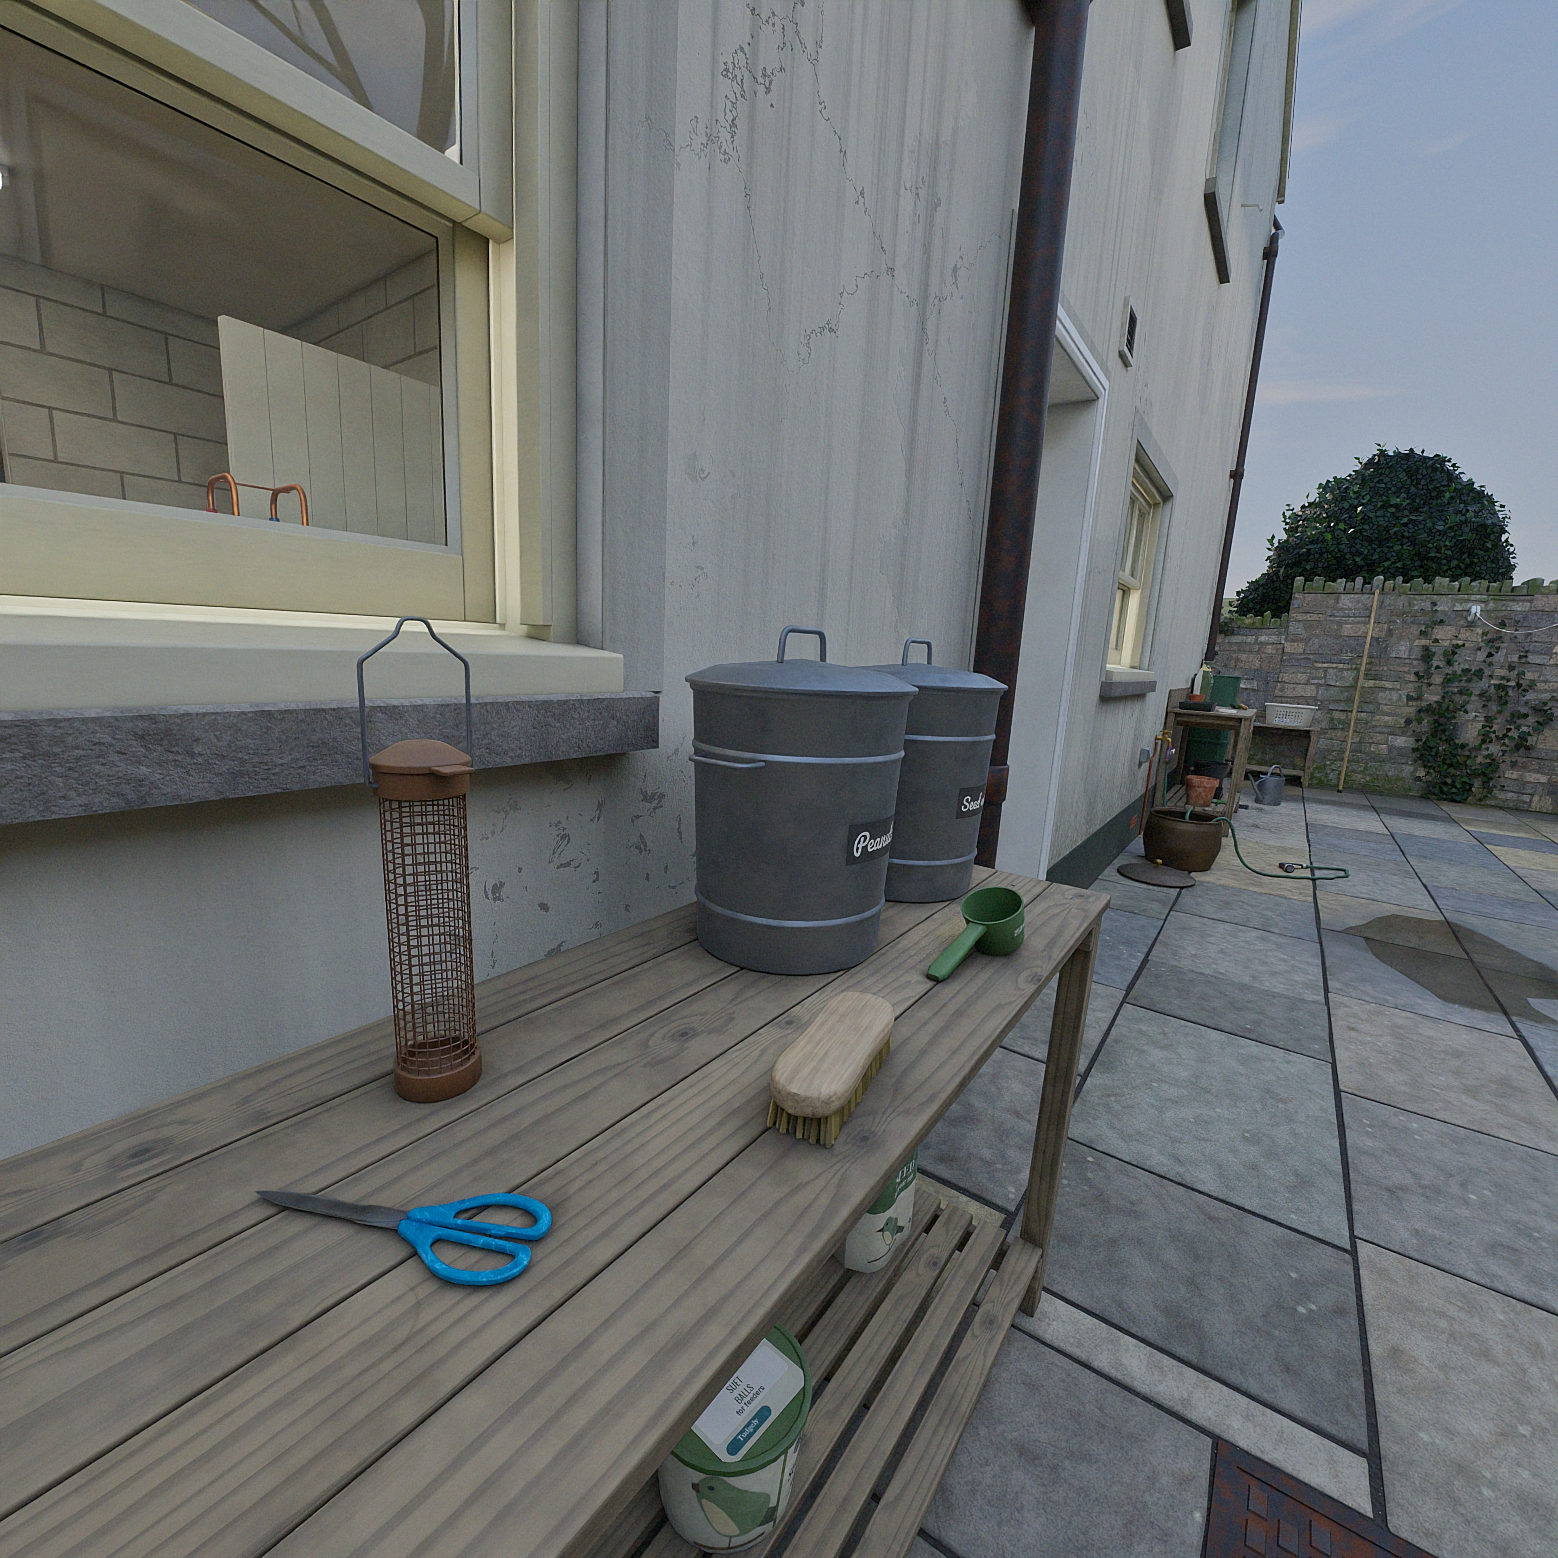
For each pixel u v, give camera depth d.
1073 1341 1.192
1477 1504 0.961
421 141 0.709
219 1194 0.436
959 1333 1.200
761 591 1.096
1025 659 2.693
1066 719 2.701
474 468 0.849
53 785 0.452
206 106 0.602
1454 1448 1.035
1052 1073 1.152
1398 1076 2.044
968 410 1.598
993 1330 1.047
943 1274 1.316
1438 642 6.867
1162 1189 1.558
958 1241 1.216
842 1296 1.093
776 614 1.137
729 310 0.944
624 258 0.793
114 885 0.522
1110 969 2.692
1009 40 1.479
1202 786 5.074
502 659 0.716
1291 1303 1.280
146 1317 0.354
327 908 0.651
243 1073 0.556
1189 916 3.318
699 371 0.918
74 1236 0.397
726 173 0.899
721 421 0.966
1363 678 7.289
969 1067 0.623
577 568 0.873
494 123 0.749
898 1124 0.541
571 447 0.838
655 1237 0.425
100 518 0.590
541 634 0.871
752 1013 0.695
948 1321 1.059
